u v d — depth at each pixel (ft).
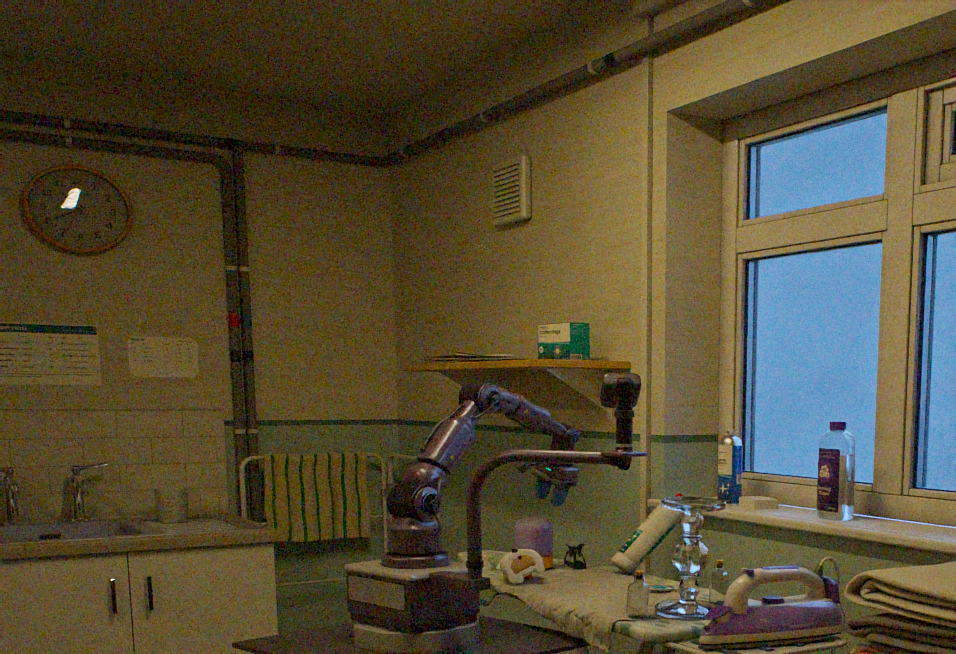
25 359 11.485
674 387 9.094
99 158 11.609
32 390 11.564
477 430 11.954
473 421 7.499
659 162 8.834
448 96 11.835
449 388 12.448
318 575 13.495
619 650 9.961
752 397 9.231
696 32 8.311
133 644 11.770
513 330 11.087
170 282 12.144
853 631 6.057
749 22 7.817
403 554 7.091
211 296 12.394
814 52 7.319
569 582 8.238
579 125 9.757
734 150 8.899
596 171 9.596
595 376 9.606
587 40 9.535
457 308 12.101
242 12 9.703
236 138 12.311
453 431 7.321
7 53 10.940
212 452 12.596
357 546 13.714
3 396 11.429
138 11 9.698
